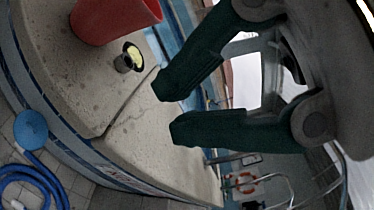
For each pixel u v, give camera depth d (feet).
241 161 9.178
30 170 0.613
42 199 0.593
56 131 0.541
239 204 6.357
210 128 0.173
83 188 1.614
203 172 1.695
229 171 8.967
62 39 0.216
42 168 0.872
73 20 0.223
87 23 0.243
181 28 6.667
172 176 0.754
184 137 0.184
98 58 0.396
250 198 6.374
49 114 0.421
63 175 1.306
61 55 0.222
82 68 0.312
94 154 0.655
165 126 0.904
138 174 0.560
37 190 0.595
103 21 0.256
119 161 0.464
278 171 6.916
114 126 0.433
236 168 8.922
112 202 1.534
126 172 0.777
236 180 7.776
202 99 8.349
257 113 12.224
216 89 10.542
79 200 1.355
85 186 1.689
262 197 5.994
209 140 0.183
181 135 0.187
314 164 4.895
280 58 7.582
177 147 1.011
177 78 0.191
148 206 1.397
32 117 0.283
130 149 0.475
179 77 0.190
